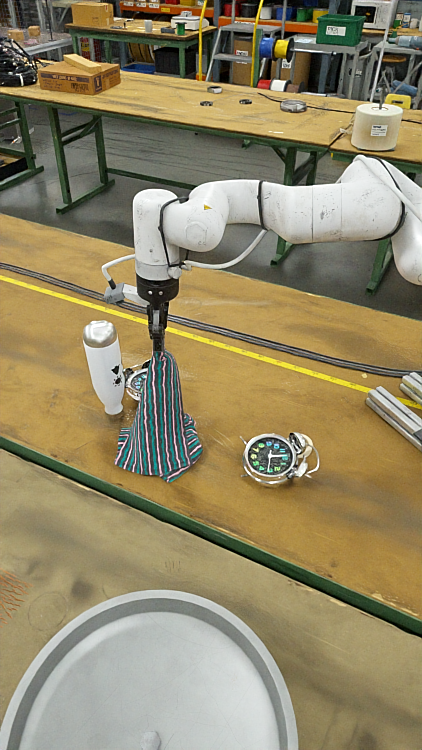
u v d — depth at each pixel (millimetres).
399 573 975
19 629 892
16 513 1064
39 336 1515
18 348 1472
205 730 645
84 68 3578
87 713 657
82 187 4671
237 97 3576
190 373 1398
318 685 831
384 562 991
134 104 3415
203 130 3126
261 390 1350
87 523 1047
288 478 1106
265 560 1018
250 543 1017
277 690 644
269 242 3911
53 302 1650
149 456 1120
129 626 734
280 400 1322
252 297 1684
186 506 1080
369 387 1363
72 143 5573
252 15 6934
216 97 3571
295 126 3088
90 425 1250
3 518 1055
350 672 846
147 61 7994
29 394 1330
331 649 872
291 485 1123
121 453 1158
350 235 808
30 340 1500
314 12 6594
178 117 3205
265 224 905
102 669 695
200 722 651
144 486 1117
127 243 3875
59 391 1339
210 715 657
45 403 1306
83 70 3602
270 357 1453
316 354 1461
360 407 1306
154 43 5679
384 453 1194
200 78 5541
